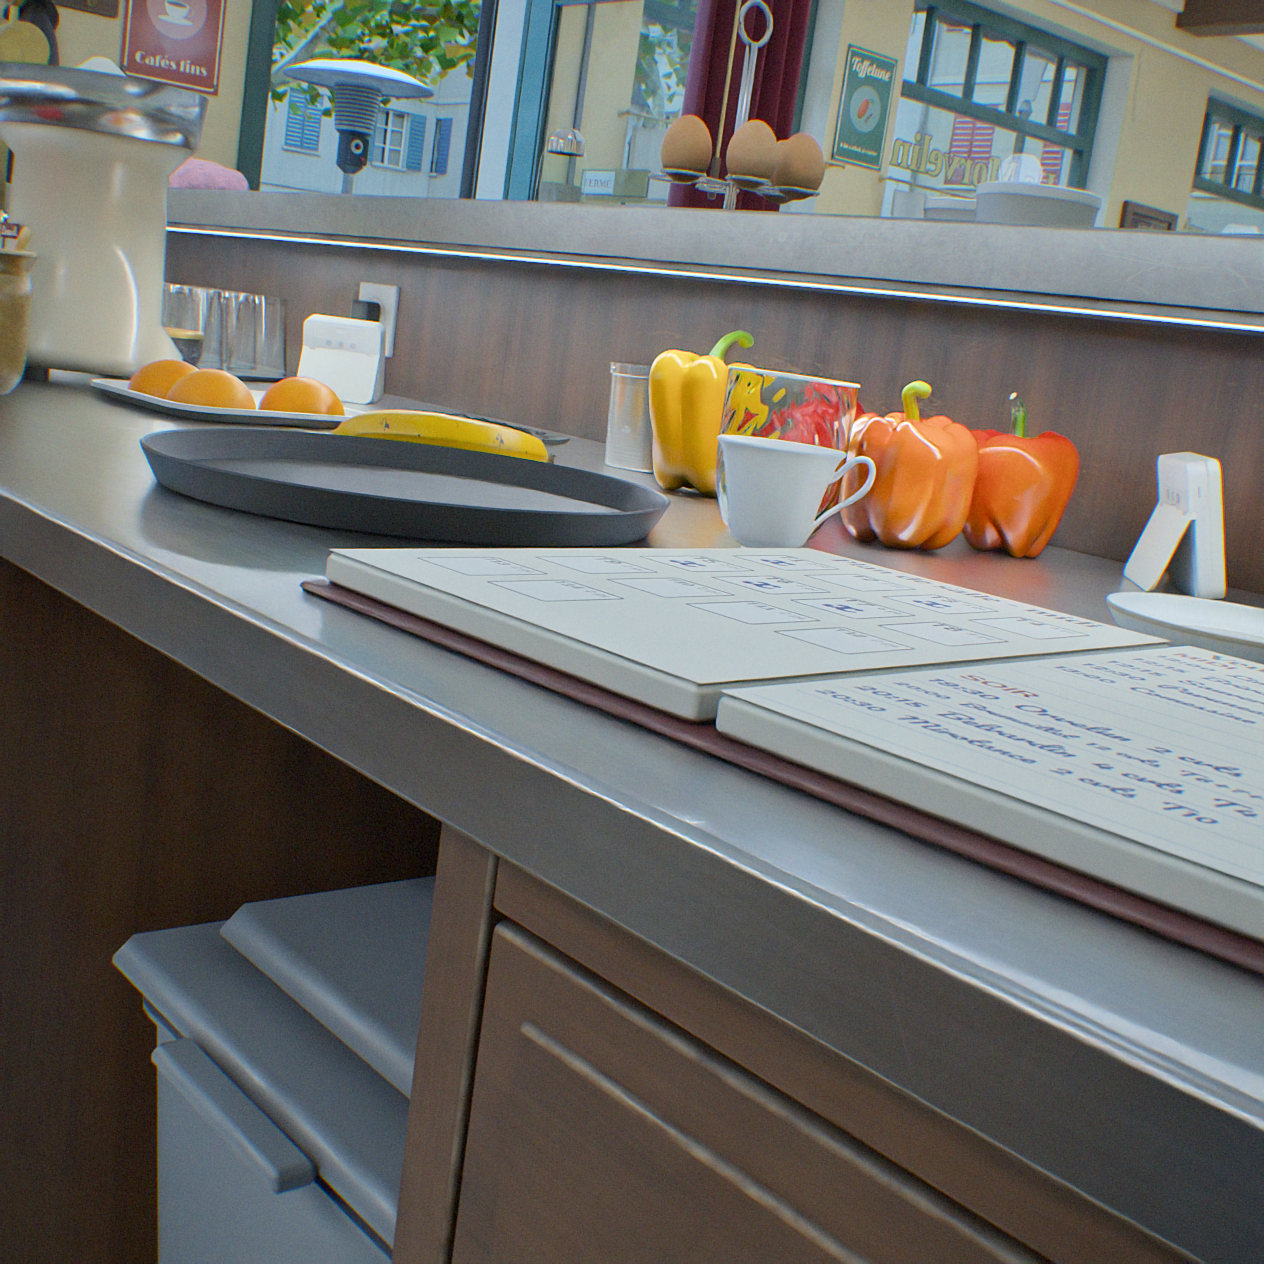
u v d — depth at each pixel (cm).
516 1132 45.1
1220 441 101.8
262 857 100.0
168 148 138.4
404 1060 74.0
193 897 97.4
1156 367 105.3
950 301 113.3
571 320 154.8
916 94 651.0
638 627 51.7
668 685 45.4
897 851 37.2
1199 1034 28.6
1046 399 112.2
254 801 98.7
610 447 126.5
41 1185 95.1
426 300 175.0
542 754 41.6
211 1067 76.9
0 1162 93.0
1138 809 37.2
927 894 34.4
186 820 95.9
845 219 96.7
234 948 89.2
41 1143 94.5
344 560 58.1
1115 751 43.0
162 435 88.7
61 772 89.9
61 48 416.2
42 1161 94.8
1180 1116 26.9
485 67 548.1
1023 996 29.7
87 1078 95.5
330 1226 72.8
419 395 176.4
